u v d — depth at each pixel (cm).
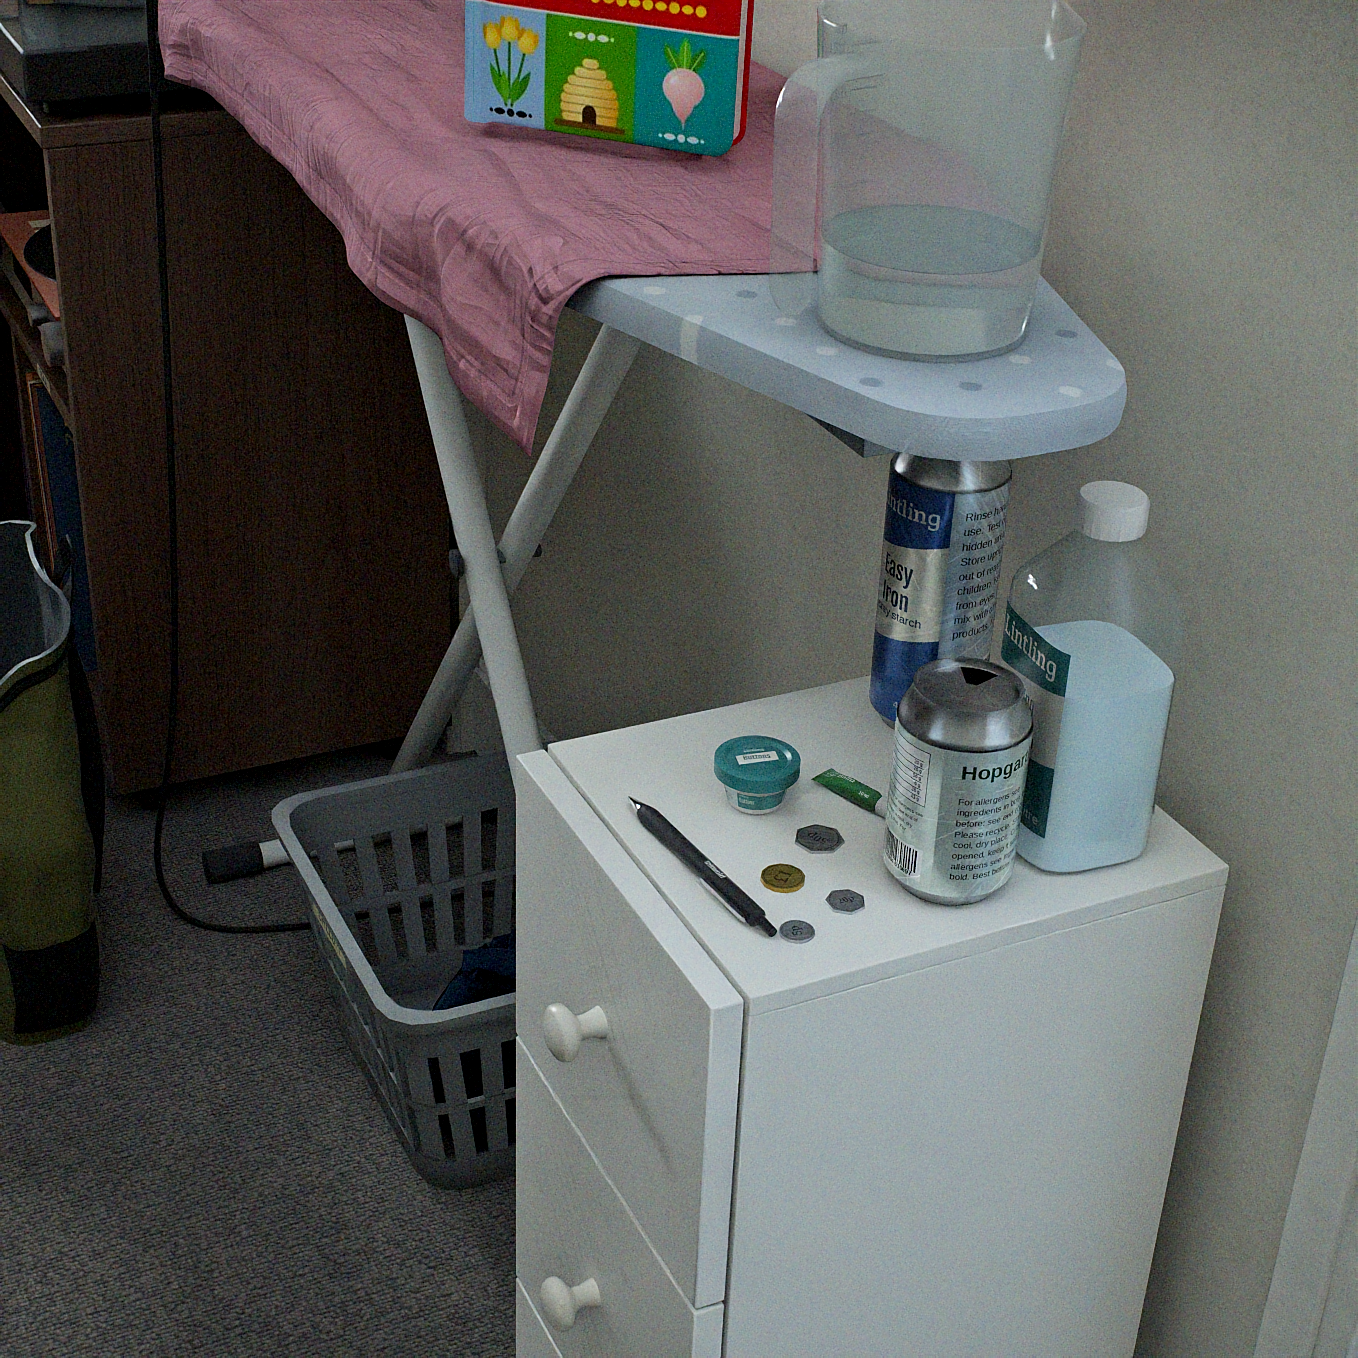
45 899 181.3
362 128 126.0
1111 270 120.8
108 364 195.9
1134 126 116.6
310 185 132.5
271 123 138.7
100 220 189.6
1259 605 114.6
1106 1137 121.5
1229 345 112.9
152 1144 180.7
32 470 231.3
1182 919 115.6
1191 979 118.3
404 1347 162.6
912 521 118.6
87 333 193.7
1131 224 118.4
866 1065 109.9
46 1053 190.2
